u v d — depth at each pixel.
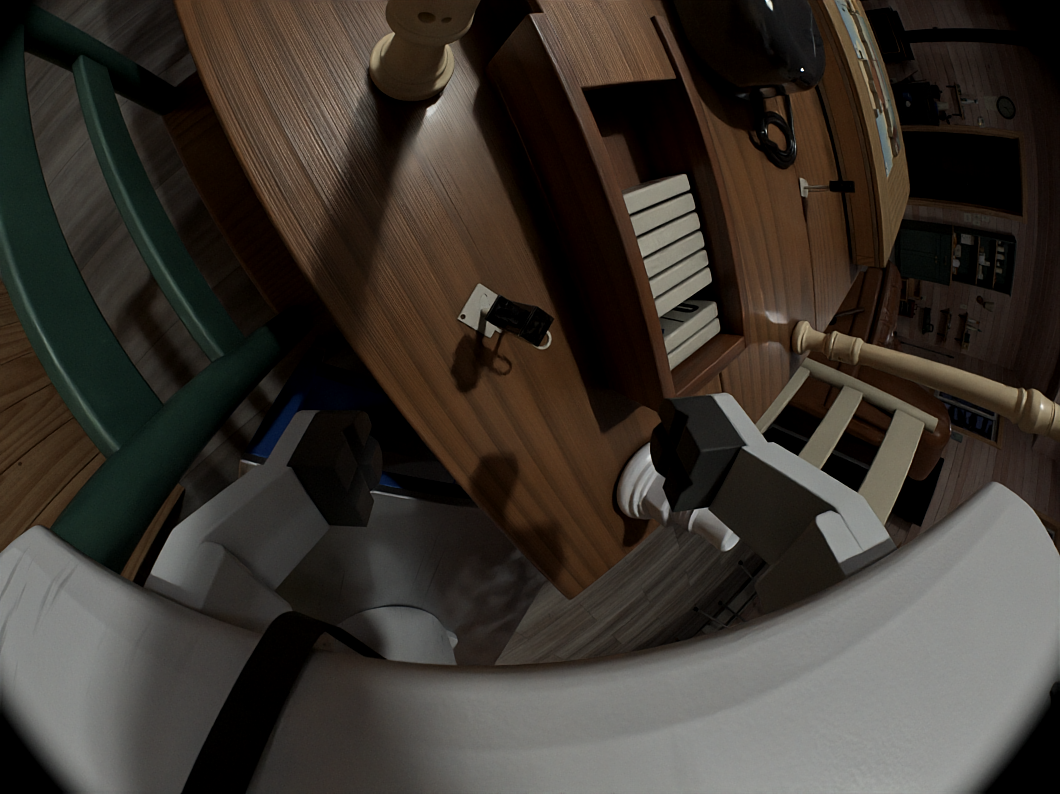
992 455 1.597
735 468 0.055
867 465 1.221
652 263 0.129
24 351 0.279
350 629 0.310
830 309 0.292
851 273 0.310
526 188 0.129
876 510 0.318
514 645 1.380
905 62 1.412
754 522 0.053
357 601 0.323
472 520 0.356
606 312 0.139
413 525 0.328
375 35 0.086
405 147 0.106
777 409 0.529
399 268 0.118
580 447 0.177
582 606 1.495
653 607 1.862
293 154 0.090
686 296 0.142
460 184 0.119
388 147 0.104
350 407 0.614
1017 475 1.192
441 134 0.110
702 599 2.246
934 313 2.900
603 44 0.085
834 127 0.219
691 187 0.131
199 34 0.054
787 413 1.694
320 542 0.289
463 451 0.149
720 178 0.119
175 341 0.582
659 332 0.124
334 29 0.079
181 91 0.198
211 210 0.270
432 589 0.360
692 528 0.165
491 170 0.122
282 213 0.095
